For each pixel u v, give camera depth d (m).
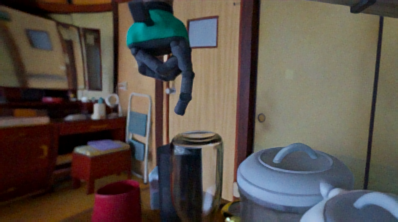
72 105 2.282
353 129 1.332
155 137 2.151
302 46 1.451
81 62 2.279
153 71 0.367
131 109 2.361
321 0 0.434
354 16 1.293
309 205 0.256
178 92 1.972
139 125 2.203
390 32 1.179
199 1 1.797
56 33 2.172
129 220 0.494
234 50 1.657
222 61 1.716
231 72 1.682
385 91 1.208
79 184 2.029
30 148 1.896
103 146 2.017
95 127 2.130
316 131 1.440
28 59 2.094
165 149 0.529
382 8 0.429
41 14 3.159
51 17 3.095
